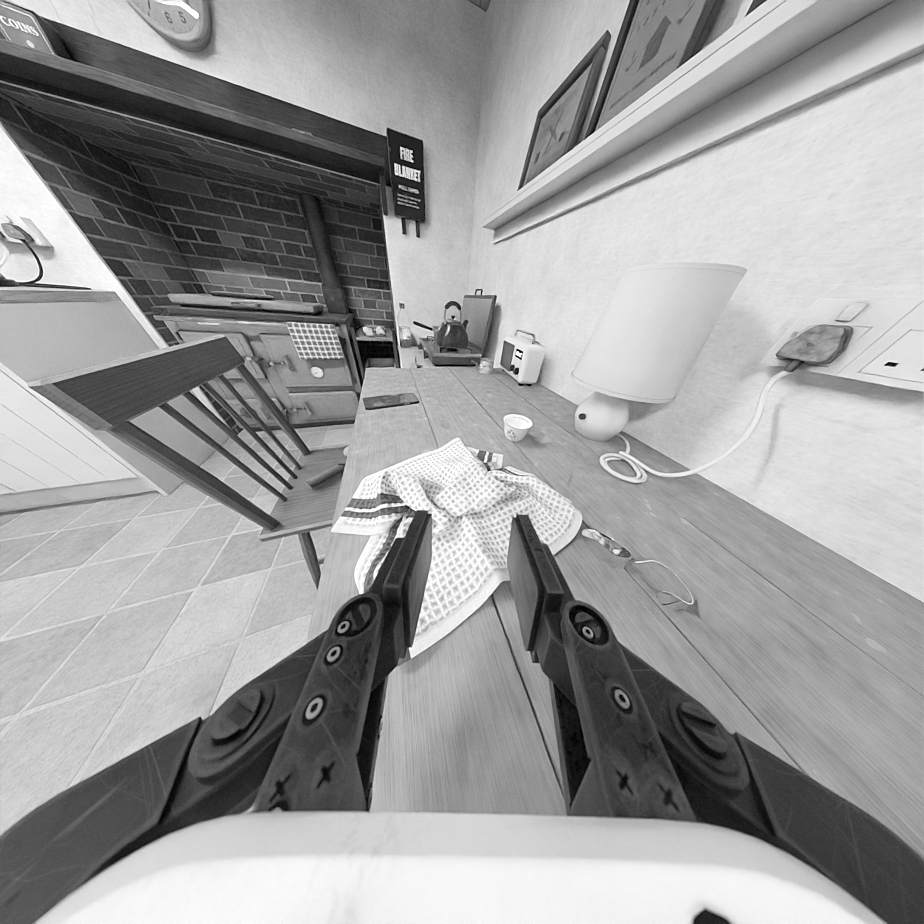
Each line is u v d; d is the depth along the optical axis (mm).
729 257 361
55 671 593
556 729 51
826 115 271
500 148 920
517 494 331
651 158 430
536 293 827
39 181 788
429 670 168
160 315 1057
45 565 794
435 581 219
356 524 265
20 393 723
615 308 365
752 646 200
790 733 158
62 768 480
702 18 326
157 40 718
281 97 849
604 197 540
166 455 365
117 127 845
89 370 303
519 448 448
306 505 619
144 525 951
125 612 706
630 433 558
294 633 700
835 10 236
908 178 235
